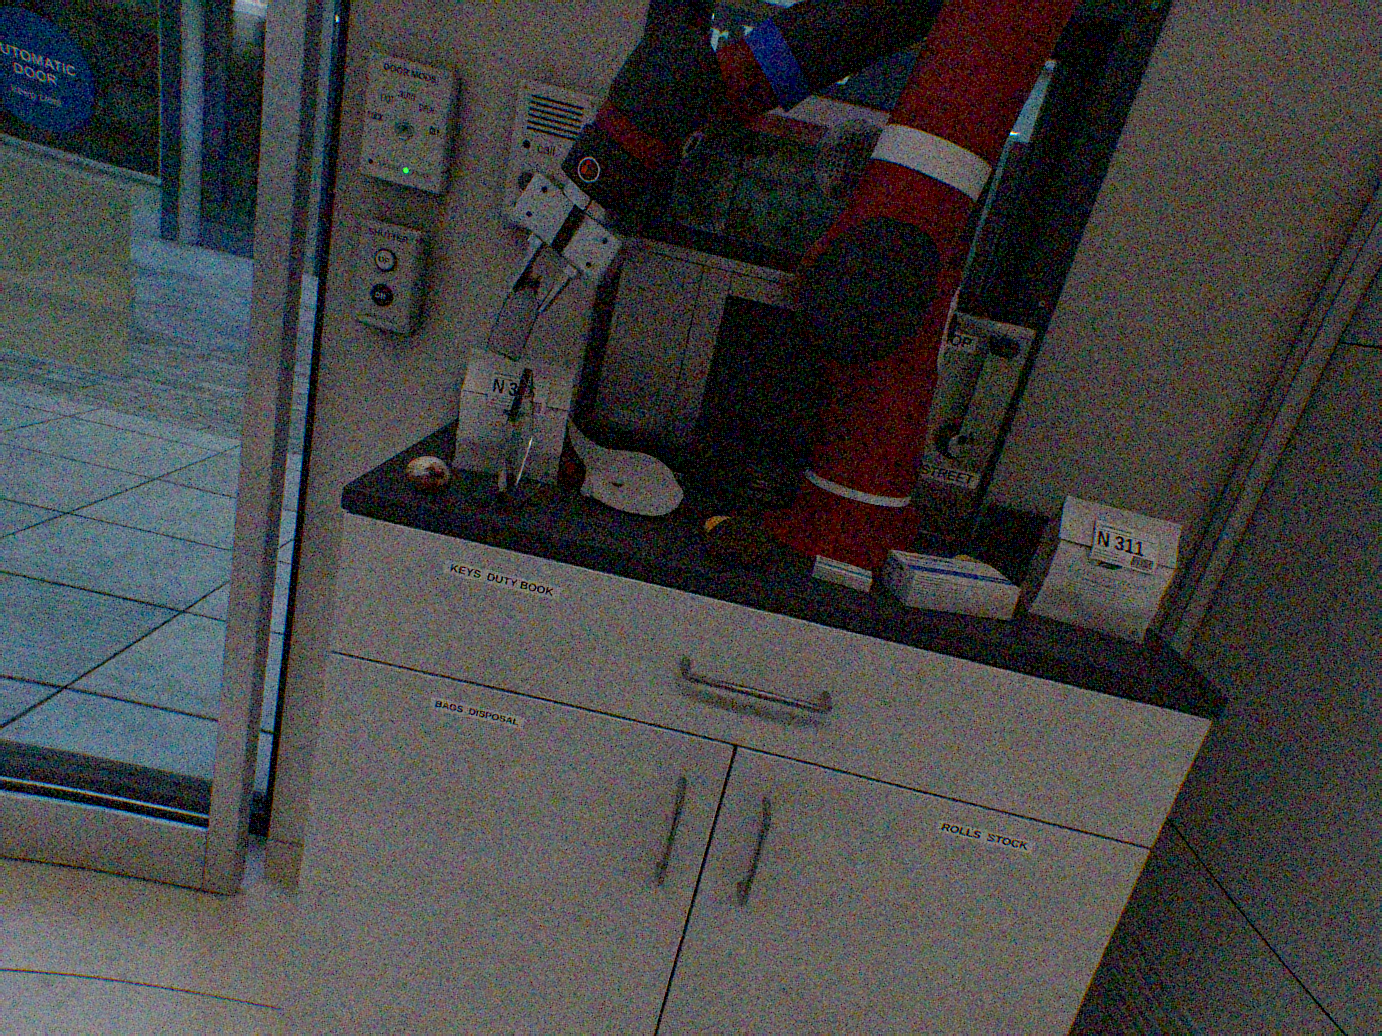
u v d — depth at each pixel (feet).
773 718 3.153
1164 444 4.074
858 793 3.221
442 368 4.179
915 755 3.159
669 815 3.303
